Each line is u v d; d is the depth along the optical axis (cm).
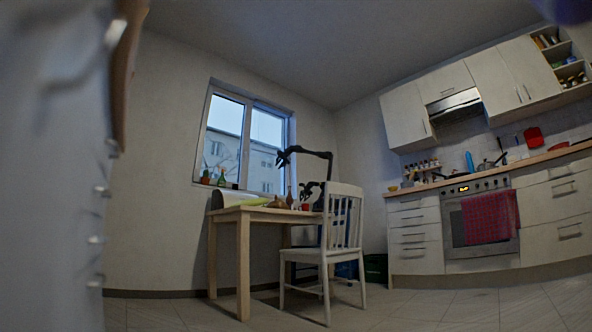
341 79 264.9
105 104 37.6
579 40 62.0
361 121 298.6
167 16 157.3
